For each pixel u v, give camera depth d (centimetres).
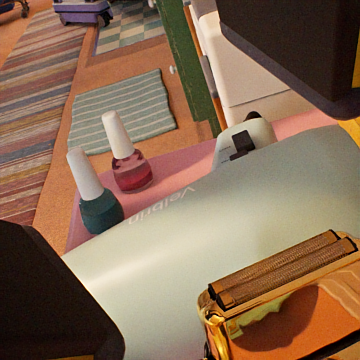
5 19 574.3
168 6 188.7
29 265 5.9
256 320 15.3
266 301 15.2
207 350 17.8
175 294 23.5
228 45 56.2
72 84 326.6
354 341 16.6
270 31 6.0
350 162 22.9
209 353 17.7
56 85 332.7
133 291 24.0
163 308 23.7
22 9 543.6
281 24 5.7
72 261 26.2
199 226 23.8
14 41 472.4
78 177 37.6
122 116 261.5
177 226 24.3
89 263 25.5
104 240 26.2
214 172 26.2
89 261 25.6
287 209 22.7
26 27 507.6
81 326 5.6
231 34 6.9
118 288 24.3
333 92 5.9
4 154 265.2
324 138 24.3
